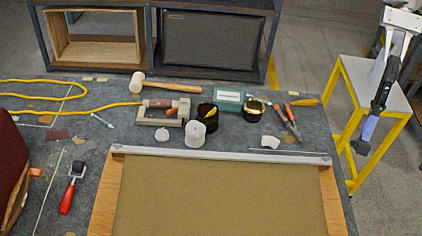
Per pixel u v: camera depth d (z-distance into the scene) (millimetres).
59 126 1140
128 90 1307
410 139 2474
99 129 1150
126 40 2904
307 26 3575
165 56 2640
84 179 1000
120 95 1283
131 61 2661
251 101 1230
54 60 2624
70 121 1162
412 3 887
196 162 1036
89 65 2610
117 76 2661
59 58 2619
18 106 1187
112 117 1197
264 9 2221
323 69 3012
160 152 1031
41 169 961
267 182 1009
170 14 2347
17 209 849
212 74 2671
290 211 949
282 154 1151
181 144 1141
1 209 768
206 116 1137
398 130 1492
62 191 959
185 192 971
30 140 1080
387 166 2253
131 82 1271
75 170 989
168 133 1132
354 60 1635
